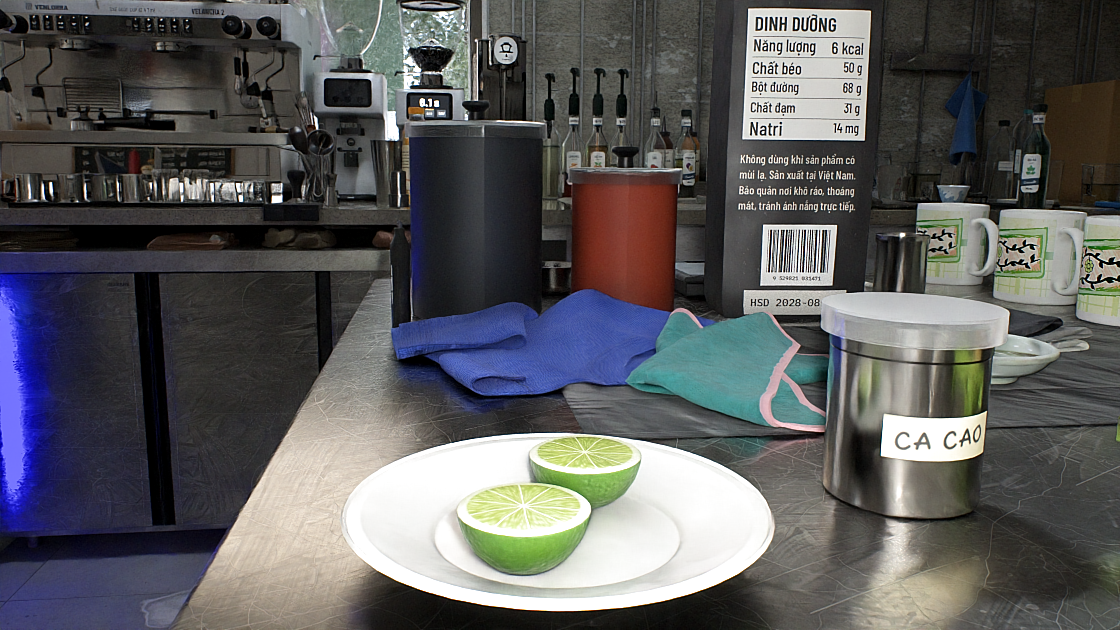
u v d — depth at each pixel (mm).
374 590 294
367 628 270
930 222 1049
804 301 803
